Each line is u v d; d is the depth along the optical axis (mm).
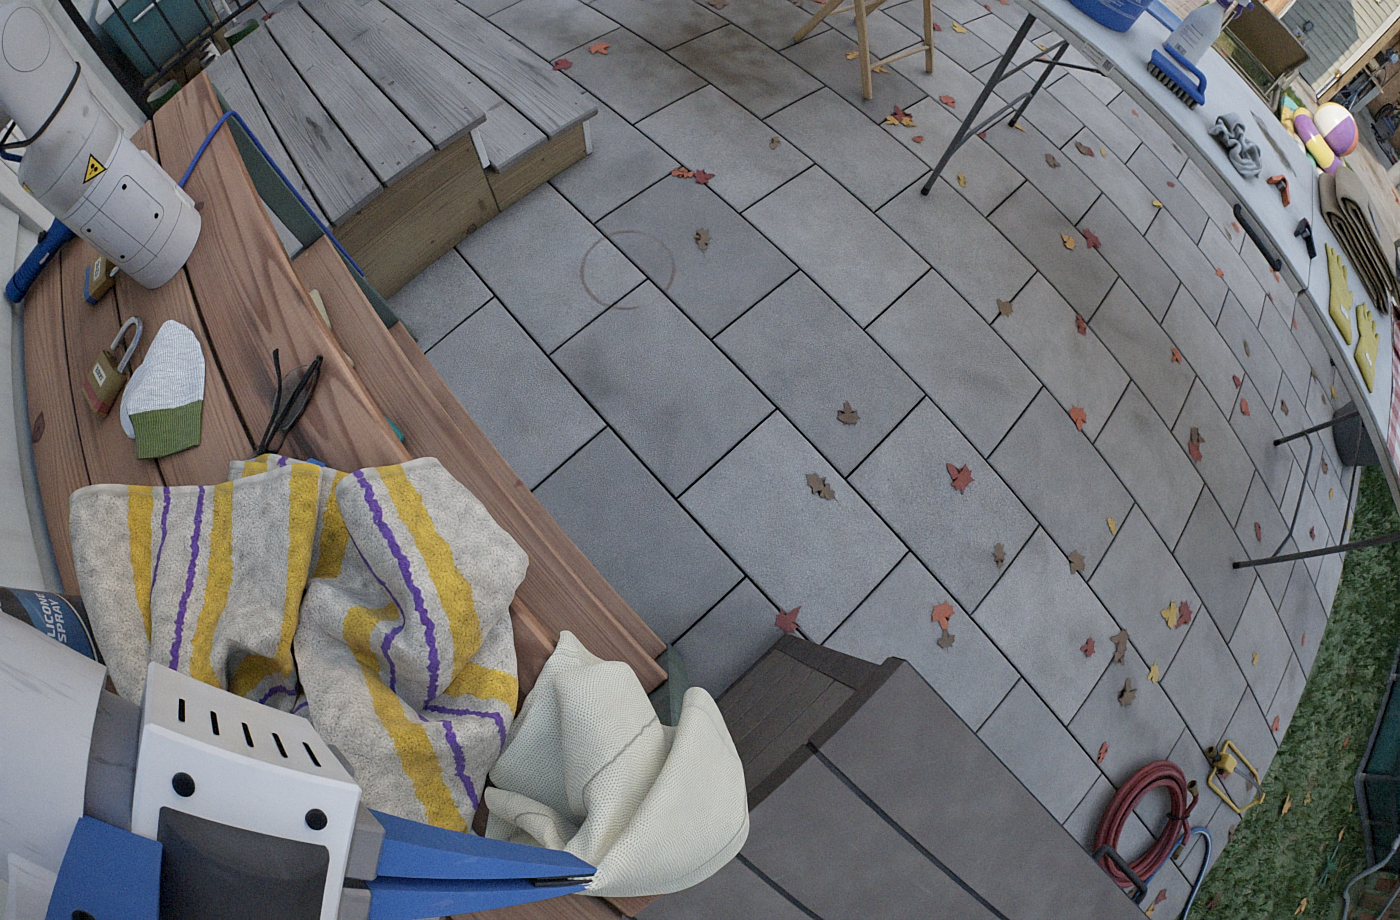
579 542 1157
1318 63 2436
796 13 1651
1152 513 1285
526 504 1047
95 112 191
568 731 269
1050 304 1413
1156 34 794
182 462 312
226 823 79
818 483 1225
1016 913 480
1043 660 1164
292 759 104
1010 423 1307
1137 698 1151
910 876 493
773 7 1651
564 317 1277
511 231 1326
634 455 1251
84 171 202
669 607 1139
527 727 284
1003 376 1337
